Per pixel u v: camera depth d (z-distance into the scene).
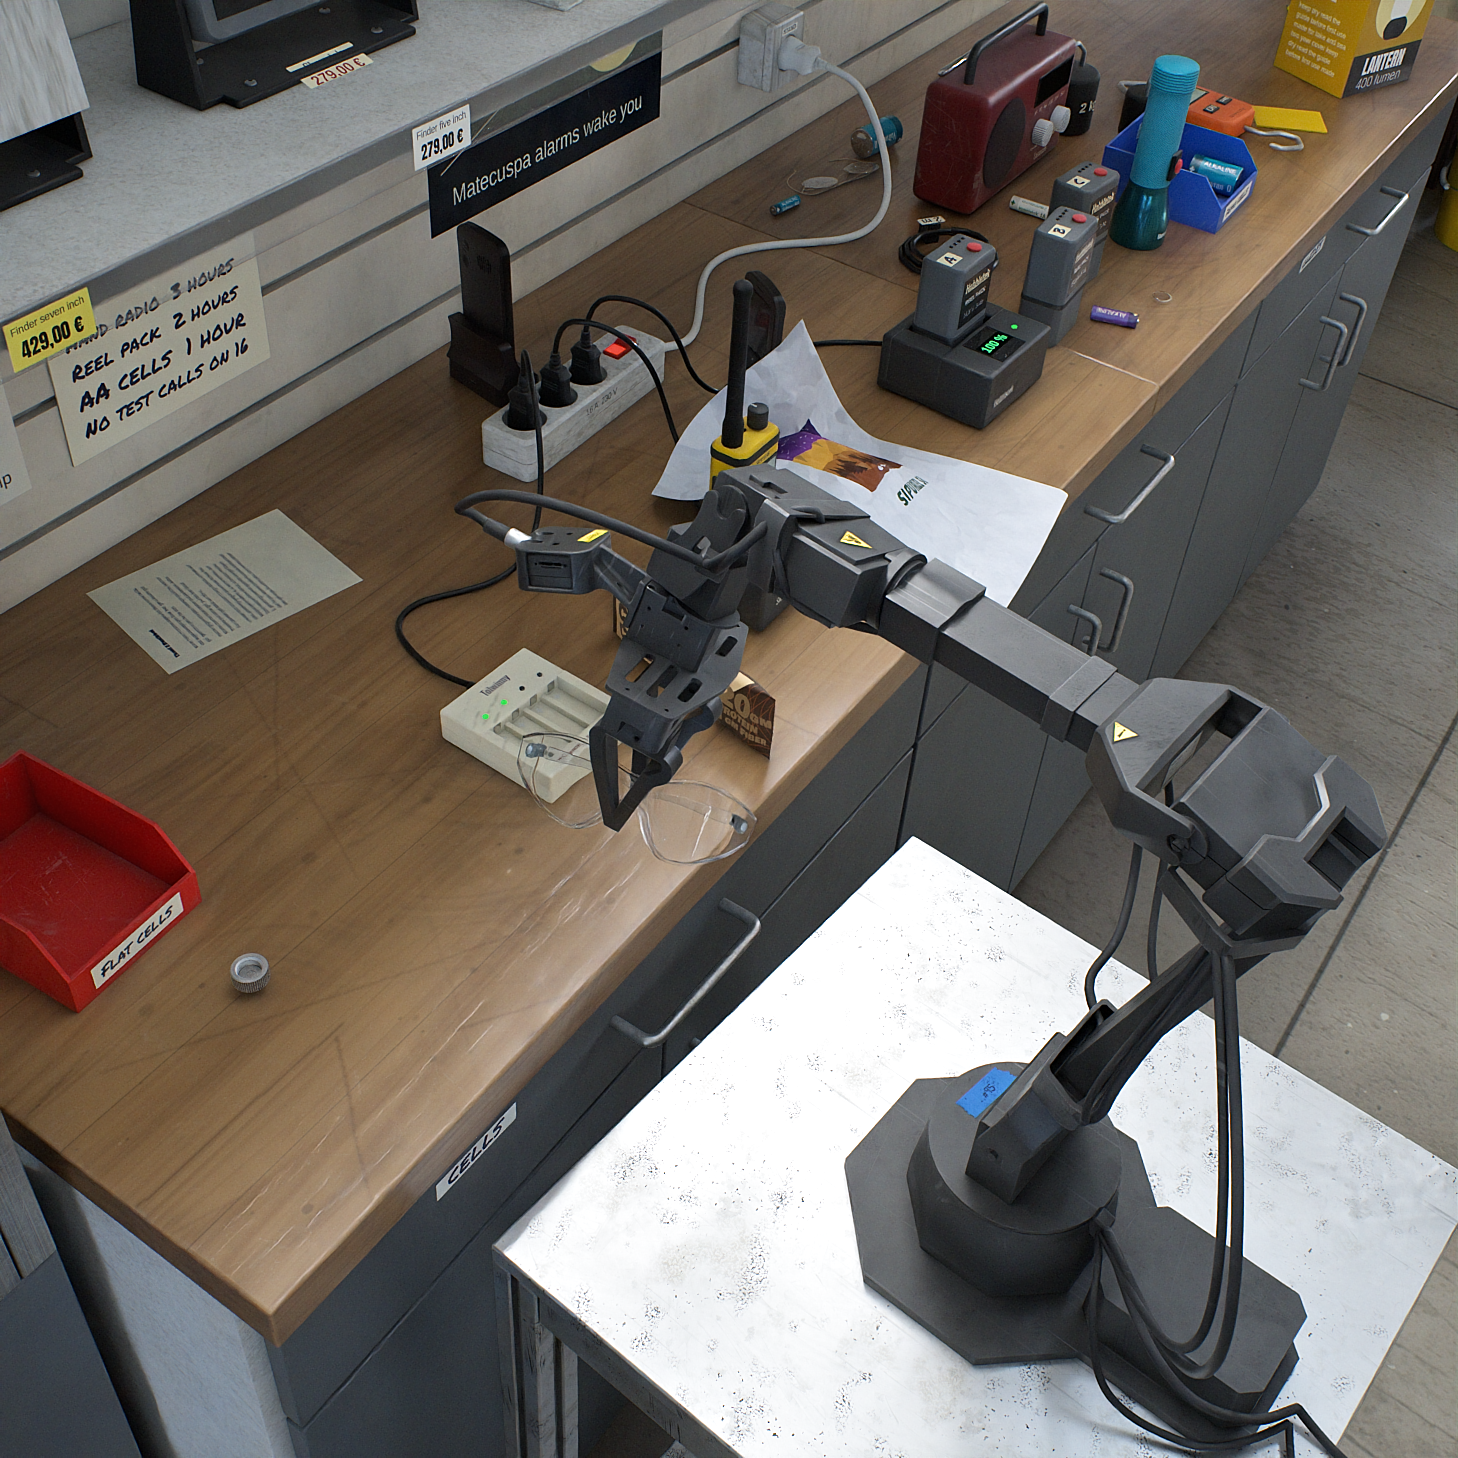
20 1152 1.052
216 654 1.313
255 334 1.431
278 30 1.181
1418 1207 1.148
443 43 1.198
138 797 1.200
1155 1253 1.050
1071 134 2.096
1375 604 2.926
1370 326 2.735
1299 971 2.321
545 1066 1.163
